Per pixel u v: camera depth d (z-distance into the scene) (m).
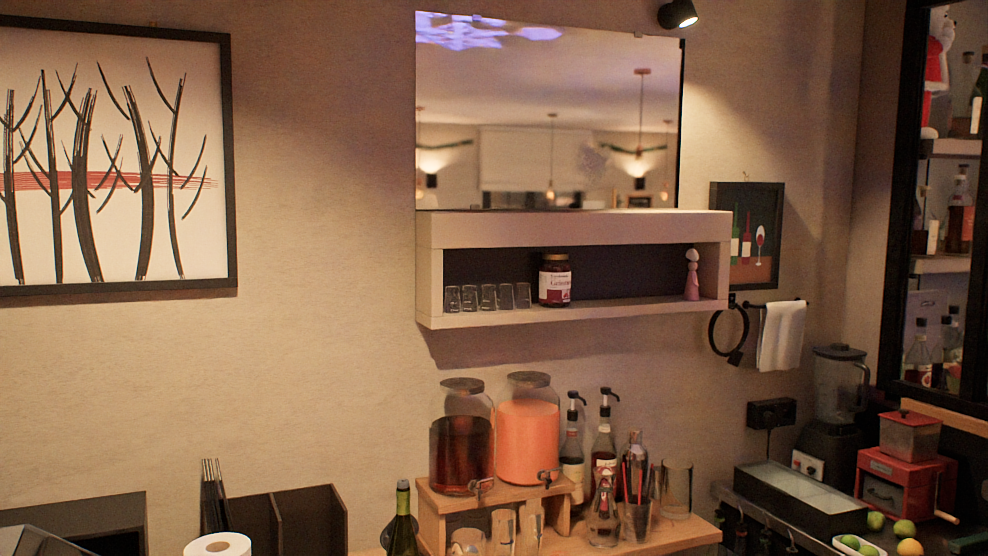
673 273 2.230
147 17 1.623
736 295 2.348
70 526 1.543
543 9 1.980
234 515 1.792
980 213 2.096
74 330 1.640
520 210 2.023
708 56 2.201
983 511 2.098
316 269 1.829
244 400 1.799
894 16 2.316
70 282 1.605
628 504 1.964
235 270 1.722
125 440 1.707
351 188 1.839
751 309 2.379
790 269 2.422
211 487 1.615
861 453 2.195
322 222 1.821
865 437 2.359
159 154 1.643
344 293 1.863
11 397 1.608
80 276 1.611
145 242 1.653
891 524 2.098
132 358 1.692
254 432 1.818
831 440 2.316
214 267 1.715
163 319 1.708
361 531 1.956
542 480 1.940
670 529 2.050
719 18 2.200
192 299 1.727
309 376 1.854
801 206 2.409
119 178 1.618
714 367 2.348
